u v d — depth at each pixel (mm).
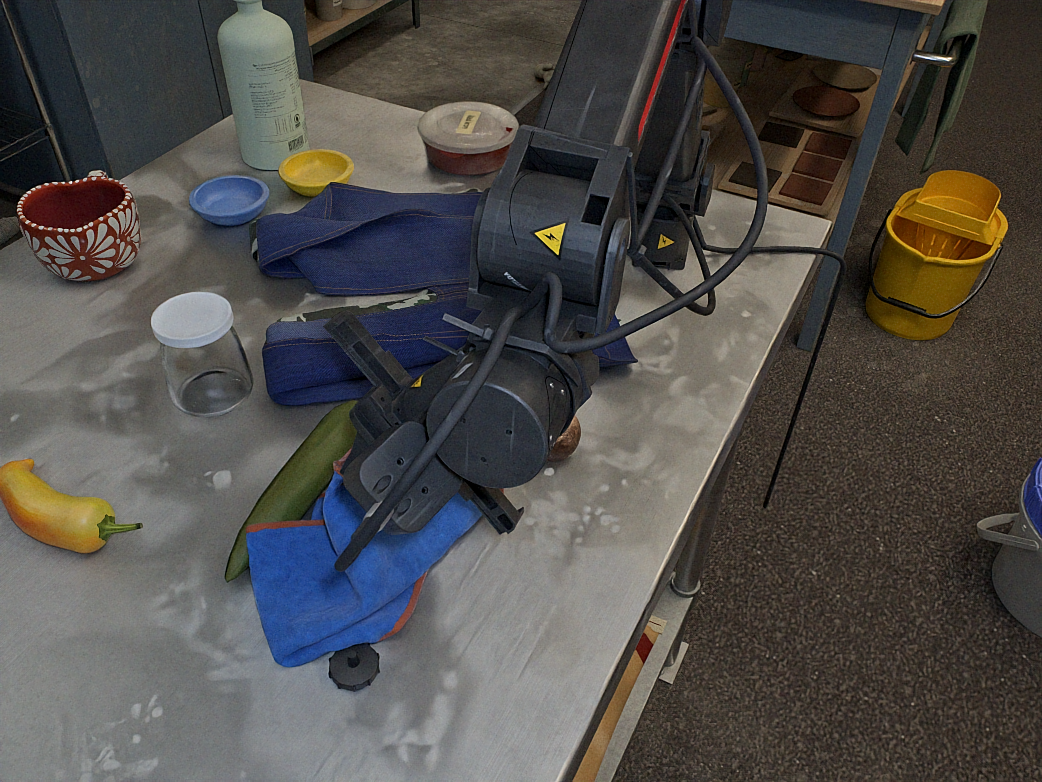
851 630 1645
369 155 1077
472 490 552
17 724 548
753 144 491
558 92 462
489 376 414
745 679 1568
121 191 891
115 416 744
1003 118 3210
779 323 855
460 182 1035
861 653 1611
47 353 800
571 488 697
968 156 2994
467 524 650
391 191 1017
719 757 1464
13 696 561
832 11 1726
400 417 516
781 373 2166
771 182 2179
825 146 2321
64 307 849
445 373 505
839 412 2070
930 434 2024
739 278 908
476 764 536
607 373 797
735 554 1766
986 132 3126
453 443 434
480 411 418
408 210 933
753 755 1468
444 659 587
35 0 2158
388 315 826
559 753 542
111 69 2331
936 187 2296
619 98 456
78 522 617
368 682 565
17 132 2531
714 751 1471
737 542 1788
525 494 692
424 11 3839
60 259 841
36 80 2305
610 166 432
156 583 625
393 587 599
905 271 2161
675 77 648
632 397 775
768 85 2663
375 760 536
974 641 1634
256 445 723
